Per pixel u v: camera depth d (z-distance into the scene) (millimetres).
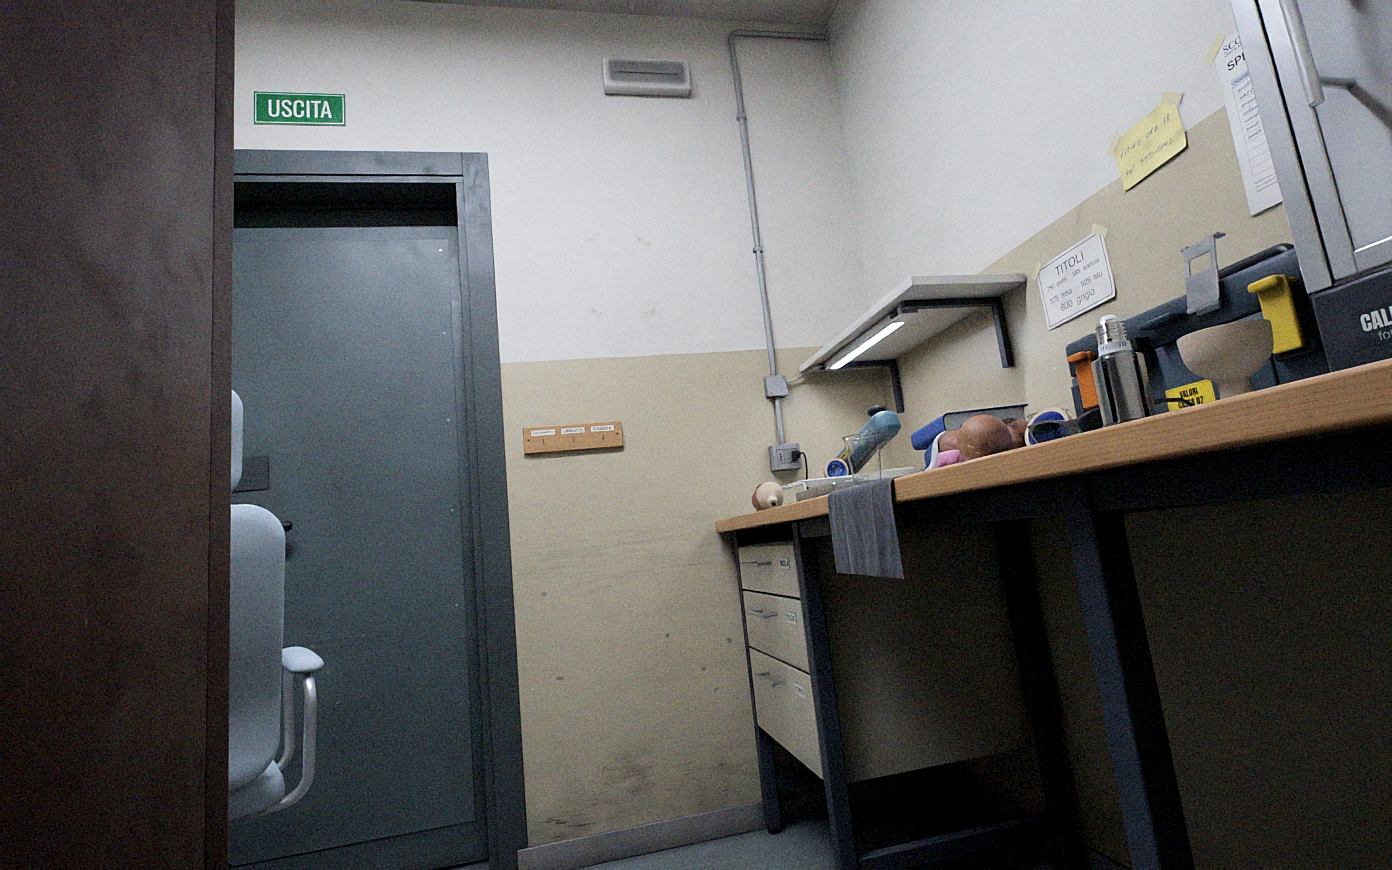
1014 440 1030
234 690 1299
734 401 2334
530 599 2085
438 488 2235
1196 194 1237
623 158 2417
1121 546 722
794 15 2627
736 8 2560
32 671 270
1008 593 1838
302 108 2216
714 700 2139
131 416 345
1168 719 1372
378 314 2299
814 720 1588
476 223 2260
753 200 2466
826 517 1446
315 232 2310
